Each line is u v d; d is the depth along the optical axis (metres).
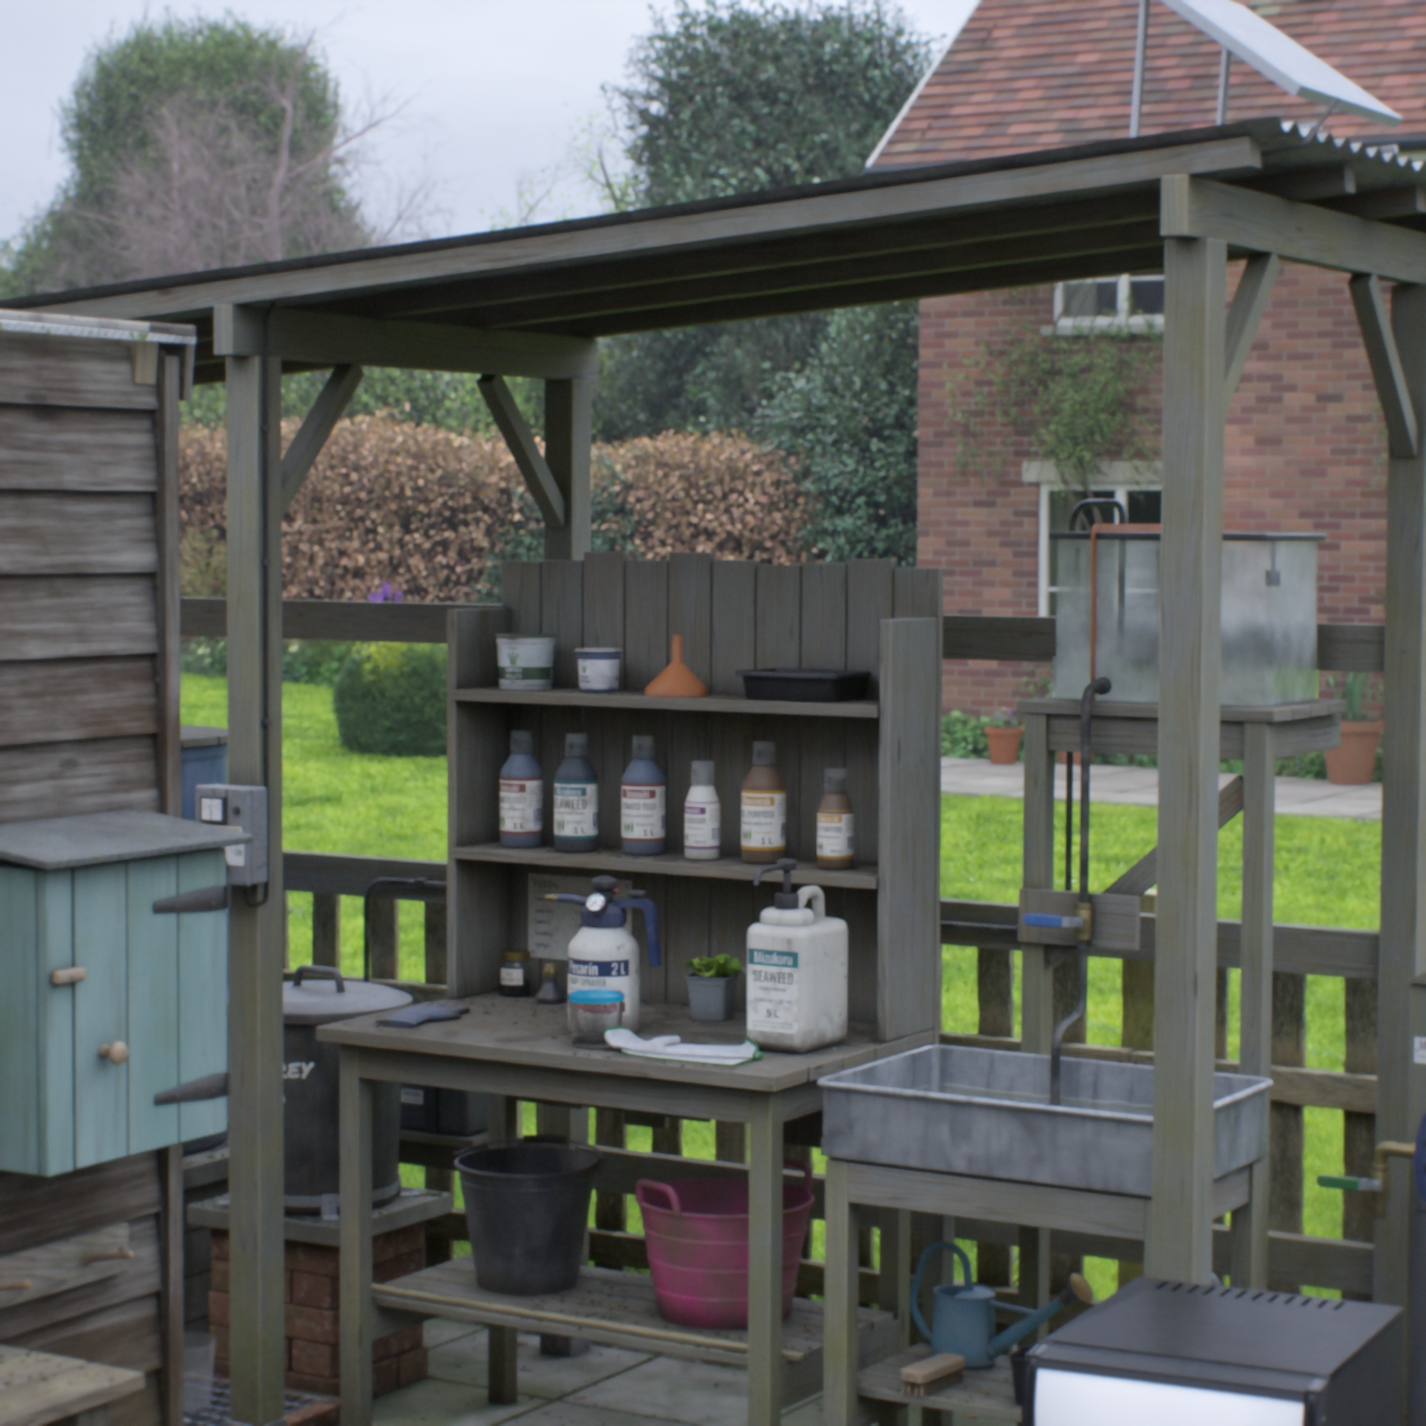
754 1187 5.620
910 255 5.997
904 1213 6.051
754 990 5.798
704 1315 5.887
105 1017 4.168
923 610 6.044
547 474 6.753
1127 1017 6.398
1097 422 23.037
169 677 4.519
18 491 4.280
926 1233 5.871
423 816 18.651
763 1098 5.601
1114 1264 7.812
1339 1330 4.446
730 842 6.290
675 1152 6.971
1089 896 5.827
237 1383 6.025
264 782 5.946
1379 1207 5.543
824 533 24.952
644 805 6.241
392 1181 6.620
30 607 4.301
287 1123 6.488
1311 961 6.015
